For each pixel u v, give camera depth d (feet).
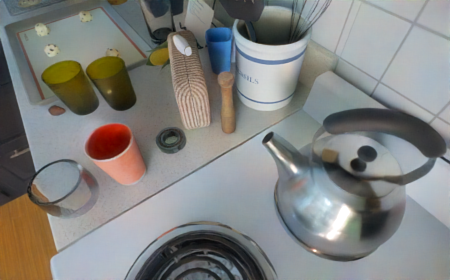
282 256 1.263
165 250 1.342
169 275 1.207
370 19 1.380
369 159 0.975
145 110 1.897
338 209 1.018
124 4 2.919
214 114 1.850
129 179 1.450
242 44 1.471
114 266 1.261
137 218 1.403
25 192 4.834
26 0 2.861
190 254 1.372
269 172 1.549
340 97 1.548
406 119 0.805
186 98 1.454
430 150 0.827
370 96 1.622
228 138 1.715
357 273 1.208
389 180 1.000
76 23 2.664
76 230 1.374
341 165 1.036
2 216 4.608
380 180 0.994
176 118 1.839
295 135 1.712
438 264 1.220
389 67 1.424
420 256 1.243
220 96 1.961
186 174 1.559
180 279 1.192
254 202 1.437
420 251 1.257
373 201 0.989
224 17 2.493
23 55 2.365
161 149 1.631
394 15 1.274
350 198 1.000
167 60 2.106
